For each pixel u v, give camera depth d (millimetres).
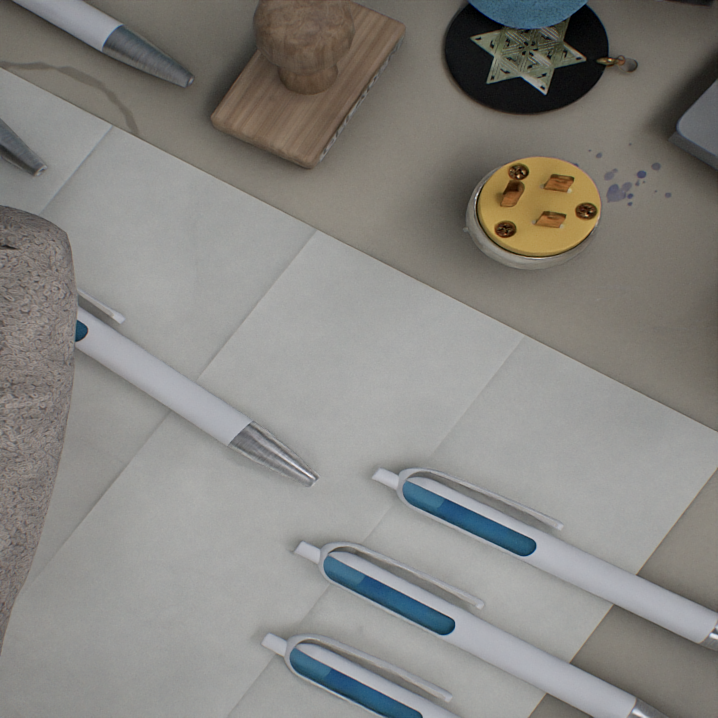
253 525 461
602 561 451
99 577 460
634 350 469
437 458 464
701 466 464
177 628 458
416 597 447
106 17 470
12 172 474
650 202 474
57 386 437
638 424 465
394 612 448
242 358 467
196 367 467
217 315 469
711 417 466
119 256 471
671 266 472
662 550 462
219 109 462
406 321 469
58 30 481
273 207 473
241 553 460
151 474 463
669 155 476
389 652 457
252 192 475
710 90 461
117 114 478
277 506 462
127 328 469
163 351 468
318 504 462
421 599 447
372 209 474
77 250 471
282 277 470
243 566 460
